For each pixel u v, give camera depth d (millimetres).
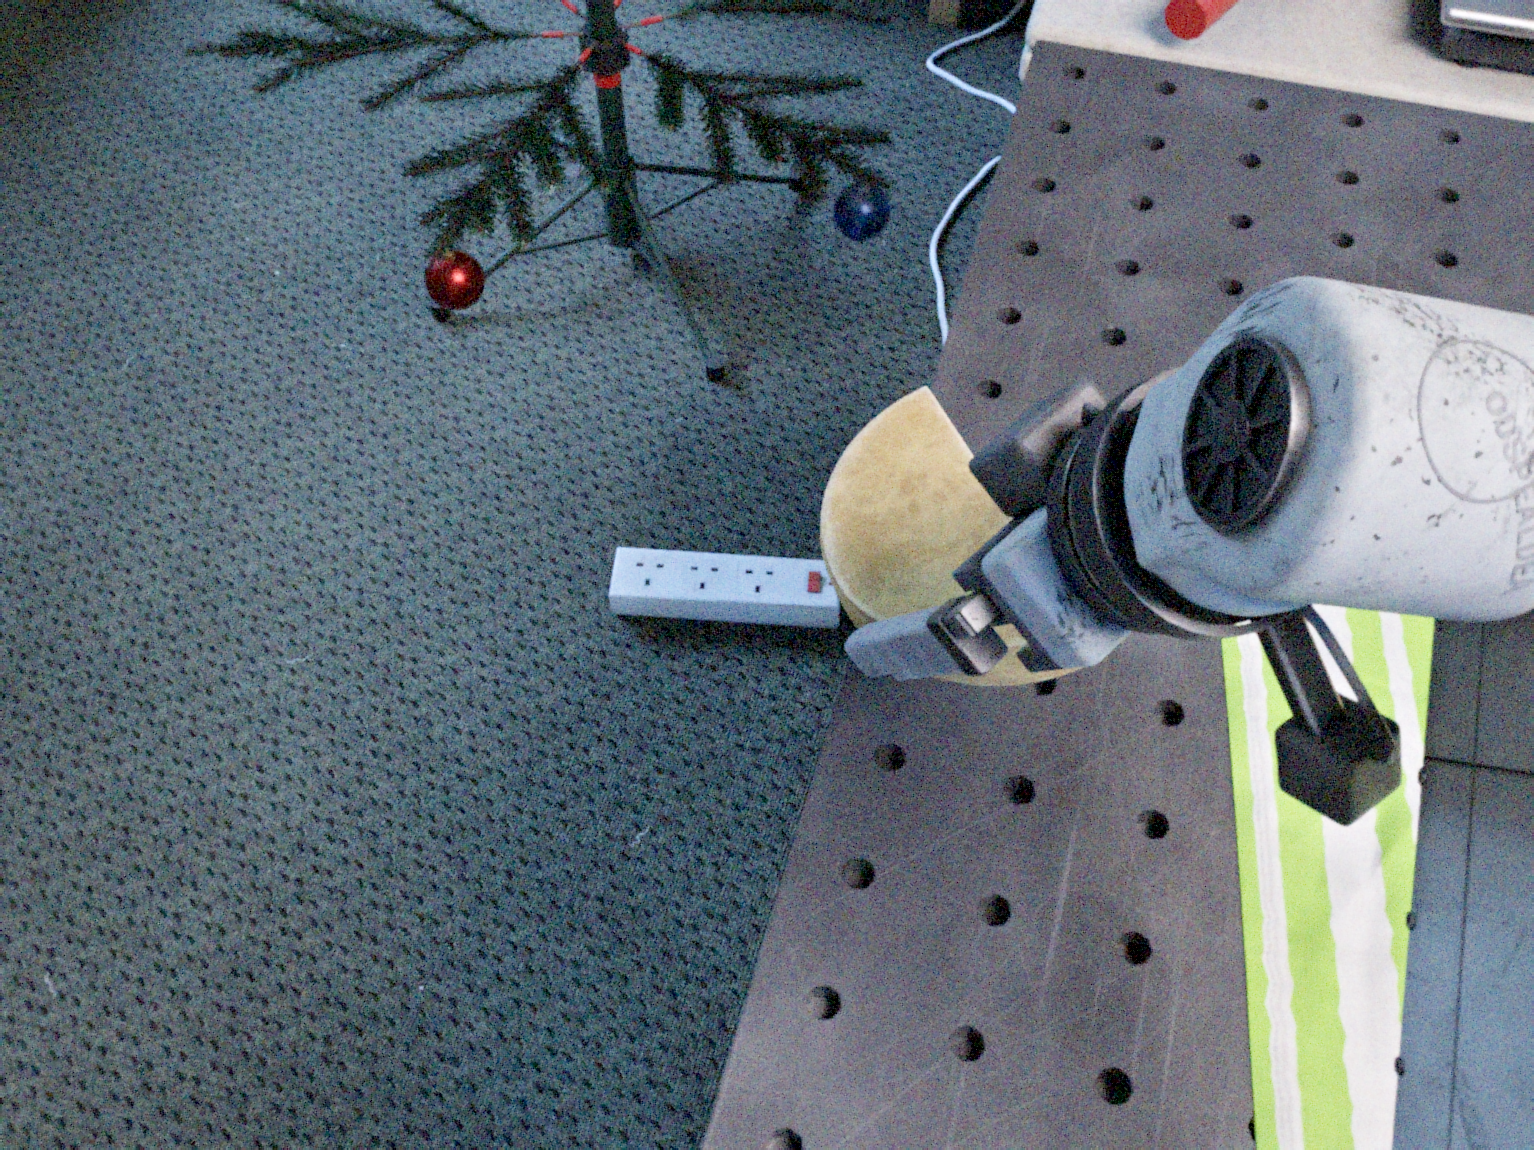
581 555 1603
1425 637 582
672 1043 1287
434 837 1405
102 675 1514
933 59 2124
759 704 1491
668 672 1514
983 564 391
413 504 1646
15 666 1521
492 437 1705
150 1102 1259
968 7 2209
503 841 1402
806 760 1453
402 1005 1308
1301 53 920
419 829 1410
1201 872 524
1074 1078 482
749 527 1625
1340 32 933
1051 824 536
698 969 1327
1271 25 938
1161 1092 479
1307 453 273
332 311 1829
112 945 1342
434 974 1325
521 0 2224
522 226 1384
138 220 1931
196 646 1535
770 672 1513
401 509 1642
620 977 1323
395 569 1593
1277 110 782
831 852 529
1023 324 688
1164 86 800
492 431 1710
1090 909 516
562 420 1720
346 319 1821
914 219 1926
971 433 648
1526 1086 290
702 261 1880
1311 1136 470
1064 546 370
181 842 1403
